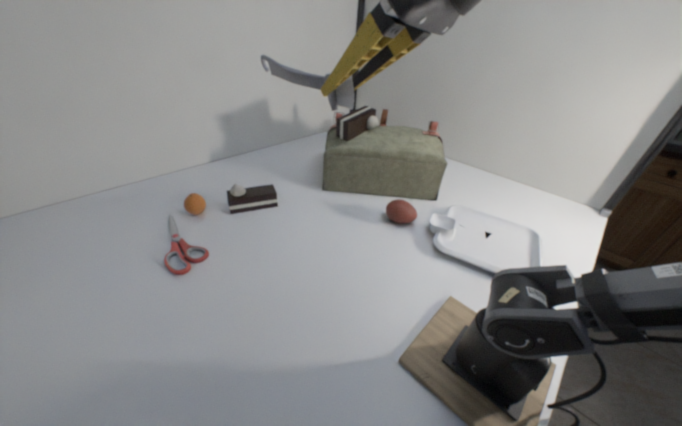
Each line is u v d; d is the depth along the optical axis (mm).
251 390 350
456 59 873
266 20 820
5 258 514
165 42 675
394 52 270
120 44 620
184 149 821
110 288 469
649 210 1519
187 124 796
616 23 613
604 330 245
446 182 854
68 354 376
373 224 655
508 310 280
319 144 1073
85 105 625
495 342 298
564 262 575
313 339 410
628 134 665
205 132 842
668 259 1534
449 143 995
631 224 1595
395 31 213
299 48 938
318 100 1100
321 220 659
